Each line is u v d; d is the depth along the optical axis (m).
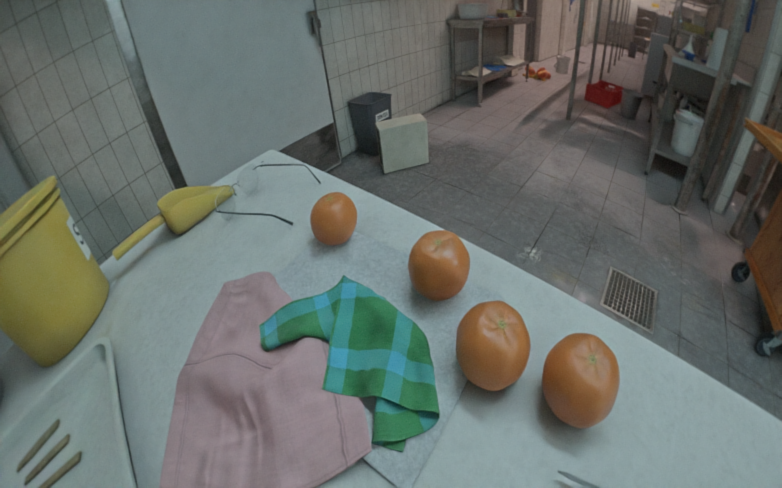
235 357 0.246
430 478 0.189
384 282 0.322
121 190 1.325
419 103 3.196
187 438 0.210
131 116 1.242
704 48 2.505
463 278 0.273
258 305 0.294
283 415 0.206
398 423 0.213
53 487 0.154
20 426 0.176
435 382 0.238
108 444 0.196
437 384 0.236
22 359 0.270
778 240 0.851
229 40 1.466
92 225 1.229
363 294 0.273
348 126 2.573
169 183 1.563
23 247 0.205
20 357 0.272
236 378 0.221
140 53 1.104
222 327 0.296
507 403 0.221
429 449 0.201
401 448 0.201
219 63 1.478
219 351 0.264
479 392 0.231
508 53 4.311
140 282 0.374
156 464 0.193
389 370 0.227
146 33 1.087
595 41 3.179
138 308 0.334
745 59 1.254
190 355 0.273
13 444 0.166
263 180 0.550
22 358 0.271
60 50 0.804
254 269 0.365
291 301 0.295
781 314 0.767
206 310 0.321
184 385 0.241
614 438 0.184
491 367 0.200
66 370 0.231
